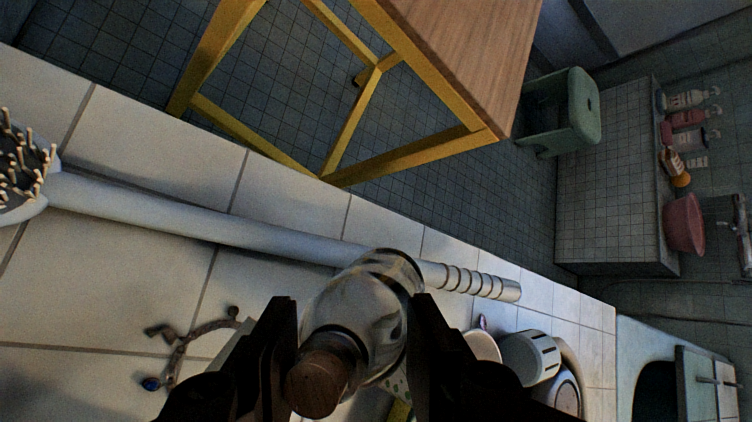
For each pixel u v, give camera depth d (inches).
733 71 72.10
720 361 51.31
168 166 10.03
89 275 8.66
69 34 28.13
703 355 45.11
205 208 10.53
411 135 51.92
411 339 4.35
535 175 74.35
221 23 19.64
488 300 18.82
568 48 75.24
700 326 63.45
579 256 71.39
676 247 63.44
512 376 2.98
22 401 7.71
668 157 65.27
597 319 27.45
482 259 18.88
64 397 8.14
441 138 22.87
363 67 47.53
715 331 61.81
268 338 3.38
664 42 69.04
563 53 76.58
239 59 36.79
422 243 16.16
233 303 10.73
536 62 79.72
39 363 7.95
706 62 73.49
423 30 16.36
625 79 81.65
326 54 43.92
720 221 60.62
